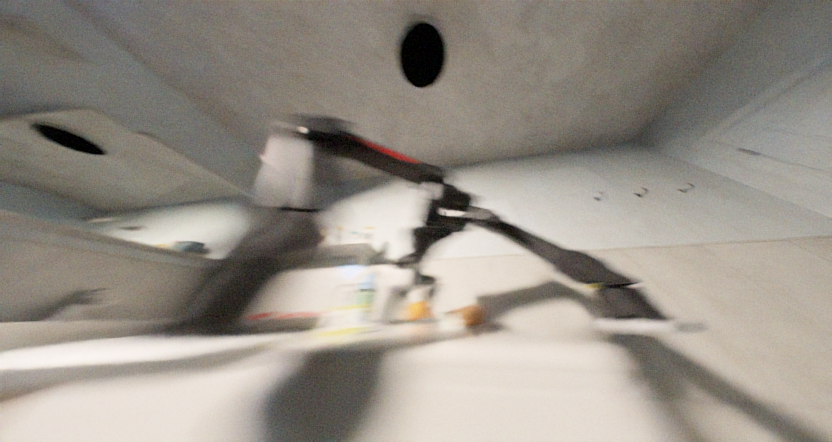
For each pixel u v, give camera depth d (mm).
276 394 125
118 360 67
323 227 160
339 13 761
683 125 1068
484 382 112
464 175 1400
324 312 764
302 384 127
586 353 114
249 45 848
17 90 620
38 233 621
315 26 794
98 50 787
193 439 115
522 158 1438
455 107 1113
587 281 280
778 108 771
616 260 714
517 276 734
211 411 124
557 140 1335
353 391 119
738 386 439
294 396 123
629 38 839
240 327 96
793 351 464
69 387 61
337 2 734
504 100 1079
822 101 686
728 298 566
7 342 424
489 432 97
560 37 834
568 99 1078
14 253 580
